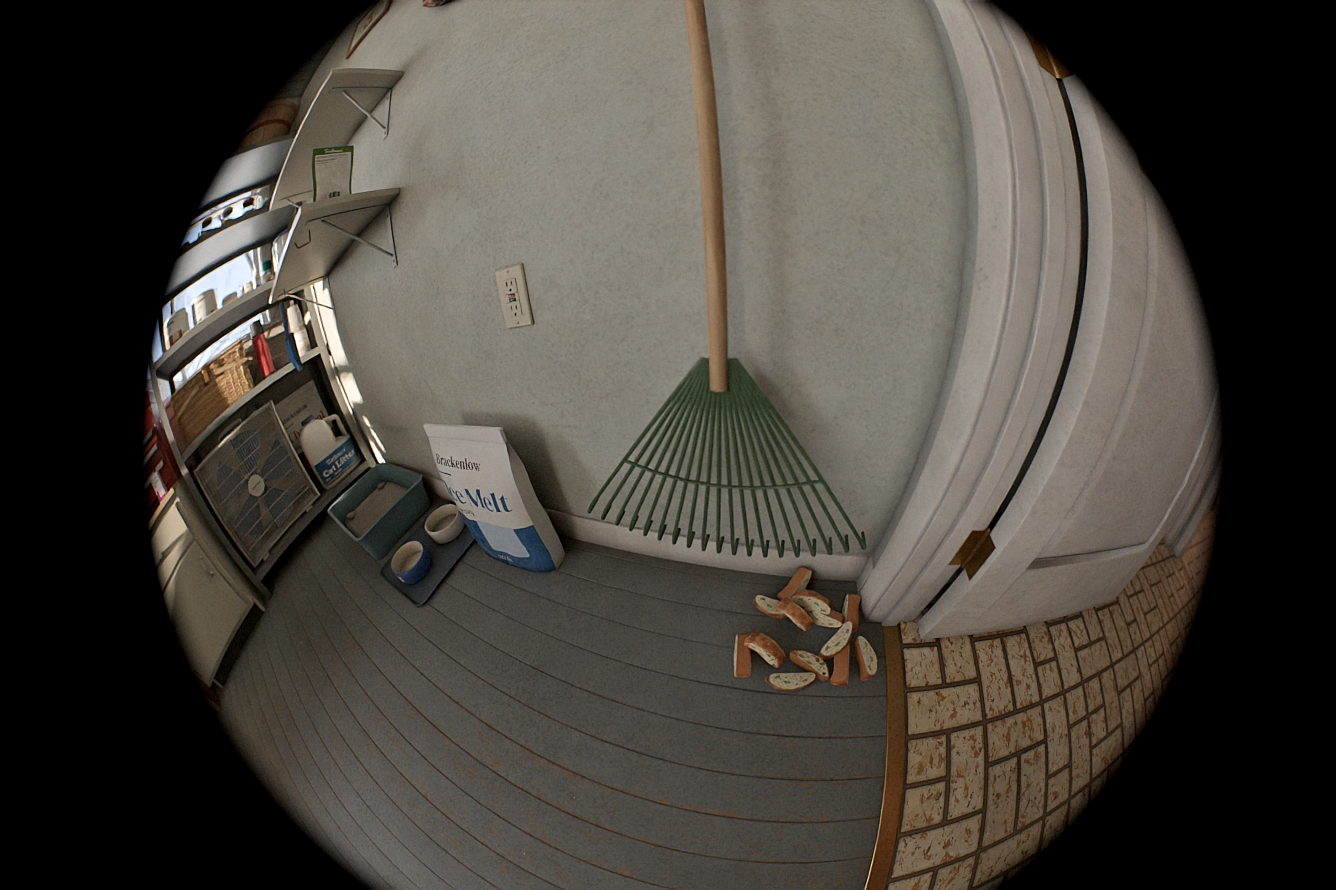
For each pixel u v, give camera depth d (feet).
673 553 2.387
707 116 0.693
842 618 1.757
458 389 2.098
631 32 0.576
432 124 0.885
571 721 1.381
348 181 0.801
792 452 1.379
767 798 0.950
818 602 1.821
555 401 1.901
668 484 2.038
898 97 0.544
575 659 1.747
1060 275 0.447
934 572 1.336
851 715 1.275
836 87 0.618
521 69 0.706
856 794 0.843
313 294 2.028
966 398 0.954
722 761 1.177
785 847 0.662
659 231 1.207
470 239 1.380
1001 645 1.257
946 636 1.464
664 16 0.498
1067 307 0.504
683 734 1.334
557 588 2.235
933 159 0.669
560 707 1.453
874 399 1.374
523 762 1.101
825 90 0.644
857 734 1.163
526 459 2.304
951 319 1.038
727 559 2.263
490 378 1.942
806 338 1.319
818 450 1.618
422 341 1.927
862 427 1.472
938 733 0.973
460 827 0.578
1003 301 0.656
